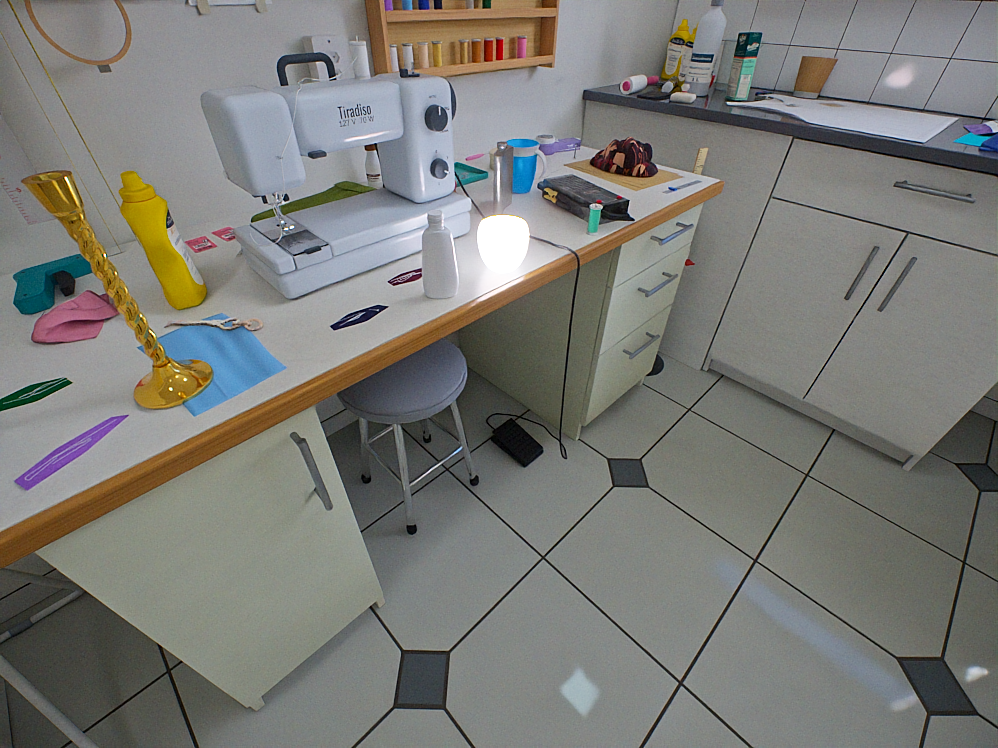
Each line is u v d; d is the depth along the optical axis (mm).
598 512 1282
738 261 1464
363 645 1016
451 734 894
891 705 931
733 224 1423
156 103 804
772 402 1632
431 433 1507
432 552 1187
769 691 952
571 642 1024
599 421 1554
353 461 1415
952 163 998
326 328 650
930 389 1241
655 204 1041
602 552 1190
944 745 879
